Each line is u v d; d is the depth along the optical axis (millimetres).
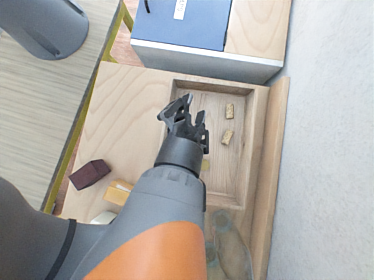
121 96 436
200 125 286
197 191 162
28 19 348
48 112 435
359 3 218
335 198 202
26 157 423
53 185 430
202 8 404
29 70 451
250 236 381
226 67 430
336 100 227
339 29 245
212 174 396
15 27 354
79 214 404
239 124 408
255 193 397
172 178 160
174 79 378
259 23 394
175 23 401
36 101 440
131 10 1469
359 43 207
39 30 373
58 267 137
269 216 324
